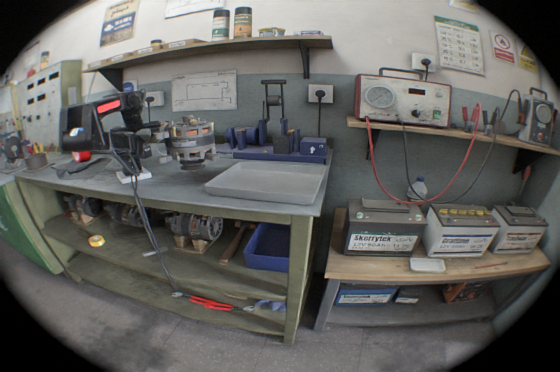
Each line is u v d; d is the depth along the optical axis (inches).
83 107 15.42
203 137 25.12
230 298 40.17
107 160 35.42
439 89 26.14
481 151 35.73
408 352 28.76
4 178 29.91
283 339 35.52
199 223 34.27
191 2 32.88
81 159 34.38
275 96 35.20
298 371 27.61
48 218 41.61
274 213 21.38
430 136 37.12
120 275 43.13
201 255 34.80
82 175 28.86
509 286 31.10
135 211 36.40
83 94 46.68
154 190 24.49
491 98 31.00
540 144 25.16
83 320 32.76
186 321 38.90
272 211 20.64
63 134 16.09
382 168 41.50
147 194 23.49
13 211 32.11
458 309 33.17
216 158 25.69
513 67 26.55
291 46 33.39
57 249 40.09
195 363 28.33
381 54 32.86
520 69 26.13
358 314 36.84
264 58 36.98
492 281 31.54
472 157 36.67
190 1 32.78
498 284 35.34
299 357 31.04
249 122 42.62
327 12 30.93
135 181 26.93
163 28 36.61
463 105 33.20
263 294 27.38
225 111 42.51
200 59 38.82
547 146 24.71
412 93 27.33
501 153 34.69
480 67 28.84
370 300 38.06
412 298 36.68
